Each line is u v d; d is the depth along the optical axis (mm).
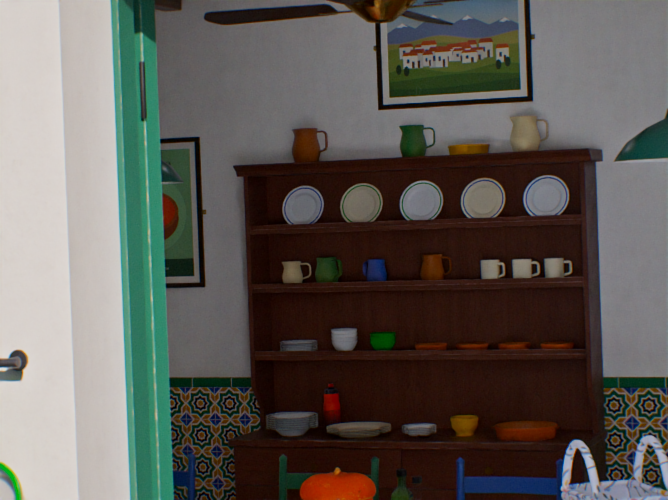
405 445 7218
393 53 7681
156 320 3068
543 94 7455
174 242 8093
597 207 7387
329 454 7362
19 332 2827
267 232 7675
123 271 2954
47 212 2802
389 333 7561
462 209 7519
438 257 7484
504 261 7504
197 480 8088
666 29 7259
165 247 8110
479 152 7350
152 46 3073
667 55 7261
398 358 7475
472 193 7532
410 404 7678
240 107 7962
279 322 7889
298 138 7646
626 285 7353
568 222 7191
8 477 2757
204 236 8047
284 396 7892
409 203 7627
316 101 7828
